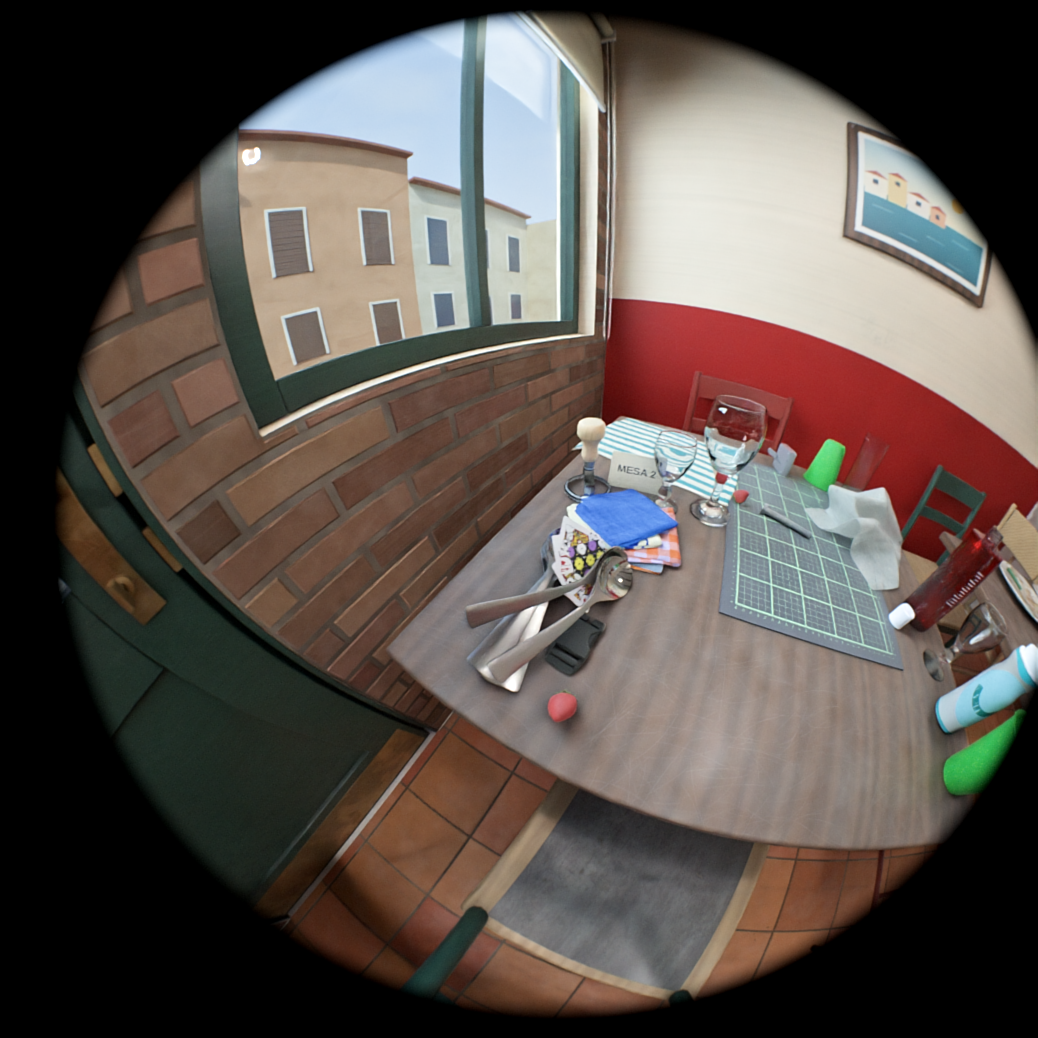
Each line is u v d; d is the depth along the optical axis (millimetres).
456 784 575
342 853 310
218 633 175
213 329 108
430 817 480
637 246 711
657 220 618
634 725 189
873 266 344
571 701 190
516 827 488
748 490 454
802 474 520
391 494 400
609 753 172
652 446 578
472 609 225
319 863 234
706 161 399
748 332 729
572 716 198
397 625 480
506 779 604
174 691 106
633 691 213
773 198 391
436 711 671
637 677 223
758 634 244
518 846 240
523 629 240
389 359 364
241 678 199
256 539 216
